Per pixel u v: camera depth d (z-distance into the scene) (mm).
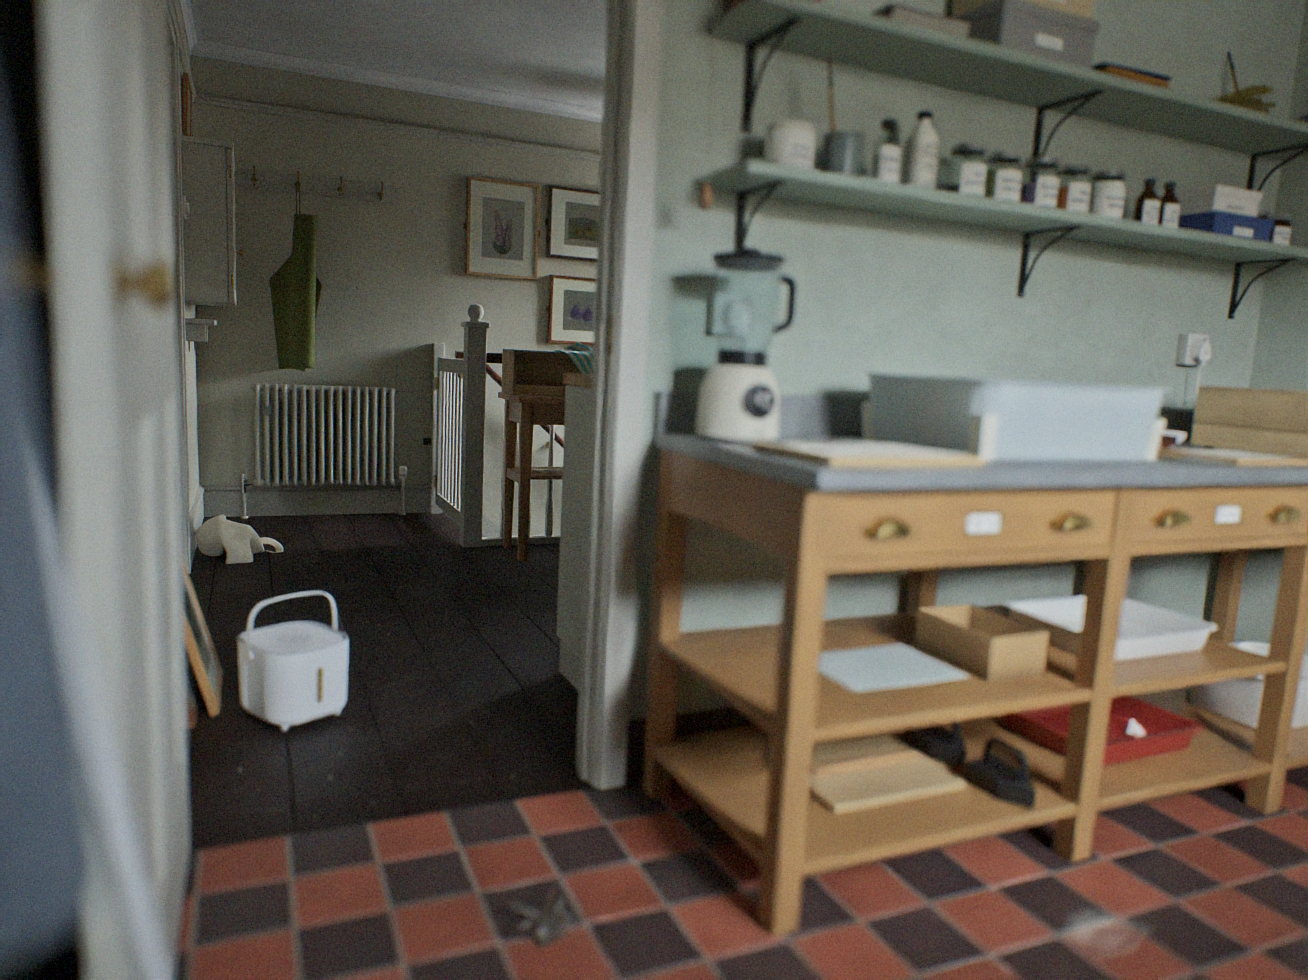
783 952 1483
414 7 3857
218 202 3811
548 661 2827
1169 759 2037
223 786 1935
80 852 466
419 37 4227
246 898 1552
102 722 743
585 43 4191
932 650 1914
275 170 4696
